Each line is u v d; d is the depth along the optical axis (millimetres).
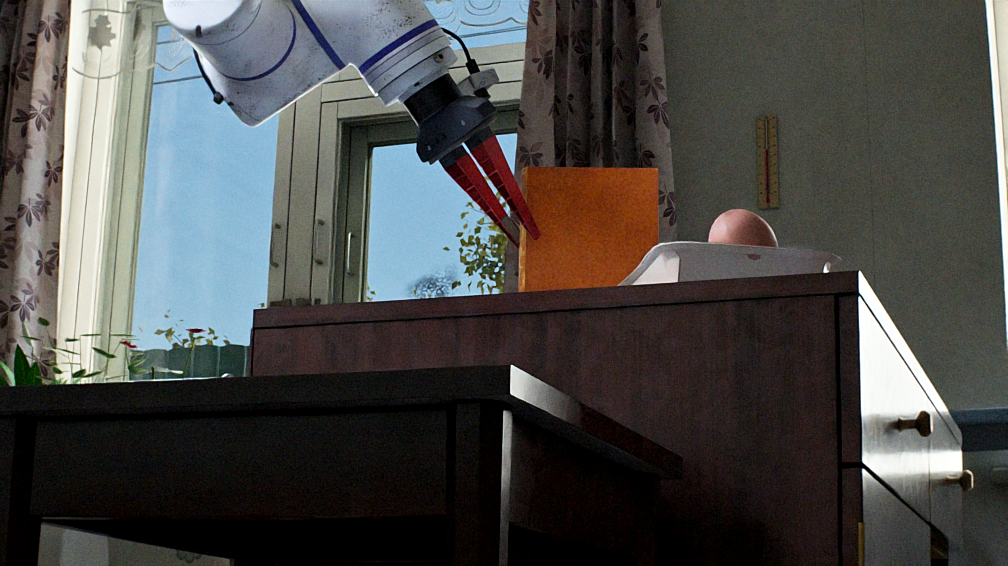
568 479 1156
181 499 1076
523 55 4041
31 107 4127
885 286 3440
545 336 1443
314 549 1410
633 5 3730
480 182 1830
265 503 1055
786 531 1331
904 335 3401
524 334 1450
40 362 3728
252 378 1053
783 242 3539
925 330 3388
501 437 1011
